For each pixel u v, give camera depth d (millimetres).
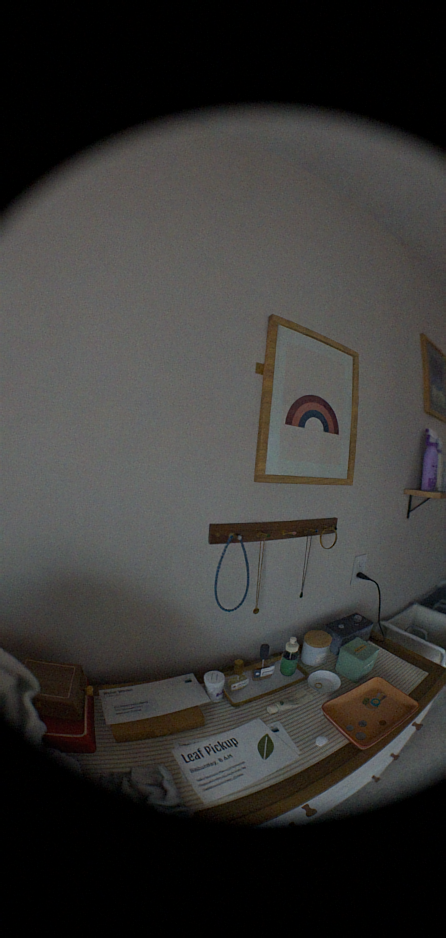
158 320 490
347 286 785
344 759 280
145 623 502
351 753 294
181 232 483
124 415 474
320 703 461
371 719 383
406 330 993
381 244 929
